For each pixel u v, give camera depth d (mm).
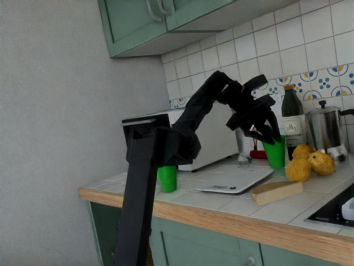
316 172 936
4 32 1288
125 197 470
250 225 726
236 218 757
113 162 1561
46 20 1394
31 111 1334
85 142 1475
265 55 1298
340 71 1103
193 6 1102
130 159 494
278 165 1118
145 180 463
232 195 925
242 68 1390
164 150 492
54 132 1389
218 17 1153
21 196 1295
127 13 1396
